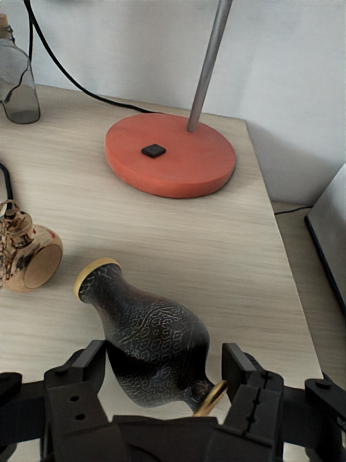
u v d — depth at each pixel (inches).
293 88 15.90
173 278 8.04
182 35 14.28
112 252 8.35
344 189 16.21
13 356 6.00
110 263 6.62
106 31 14.33
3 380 3.60
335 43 14.18
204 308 7.53
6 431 3.46
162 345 4.65
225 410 5.91
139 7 13.52
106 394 5.78
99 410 2.71
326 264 16.94
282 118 17.25
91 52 15.09
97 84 16.34
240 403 2.92
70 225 8.82
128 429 2.79
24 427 3.54
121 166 10.22
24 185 9.77
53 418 2.59
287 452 5.57
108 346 5.27
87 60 15.40
